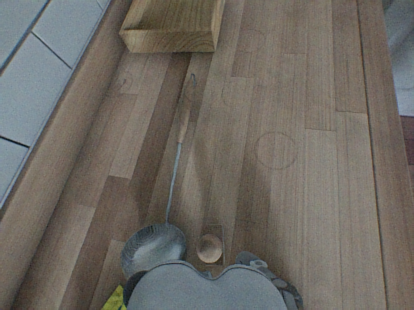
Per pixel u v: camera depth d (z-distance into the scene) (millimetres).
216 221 282
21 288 291
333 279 237
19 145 278
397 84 984
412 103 1077
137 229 296
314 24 388
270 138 316
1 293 268
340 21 380
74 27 336
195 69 394
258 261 185
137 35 395
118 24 419
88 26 362
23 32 266
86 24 358
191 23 435
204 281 90
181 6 462
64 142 331
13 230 273
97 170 345
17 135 273
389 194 260
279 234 264
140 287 88
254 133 323
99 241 299
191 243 277
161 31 379
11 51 256
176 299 77
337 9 393
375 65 334
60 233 313
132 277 106
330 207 266
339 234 253
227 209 286
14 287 283
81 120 358
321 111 319
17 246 280
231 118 340
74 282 283
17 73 264
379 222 251
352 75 334
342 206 264
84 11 351
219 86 369
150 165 332
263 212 277
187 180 312
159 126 358
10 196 271
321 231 257
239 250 264
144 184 321
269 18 414
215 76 380
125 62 434
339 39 365
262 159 305
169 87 388
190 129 345
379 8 377
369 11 378
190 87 338
